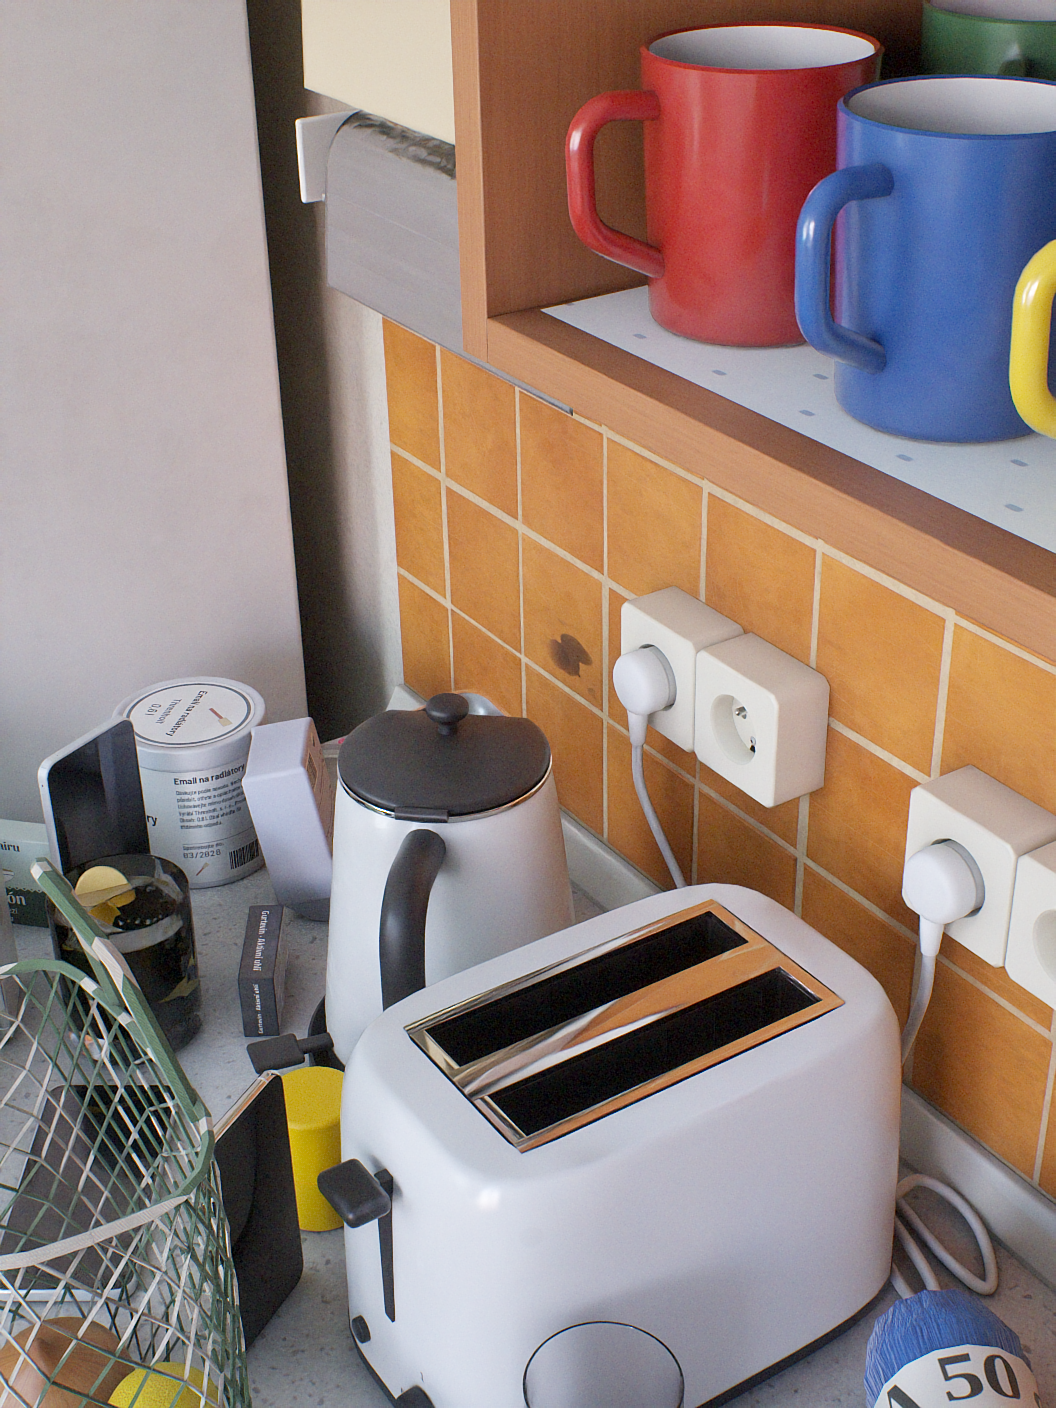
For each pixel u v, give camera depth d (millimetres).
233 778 1330
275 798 1266
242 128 1318
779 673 1082
